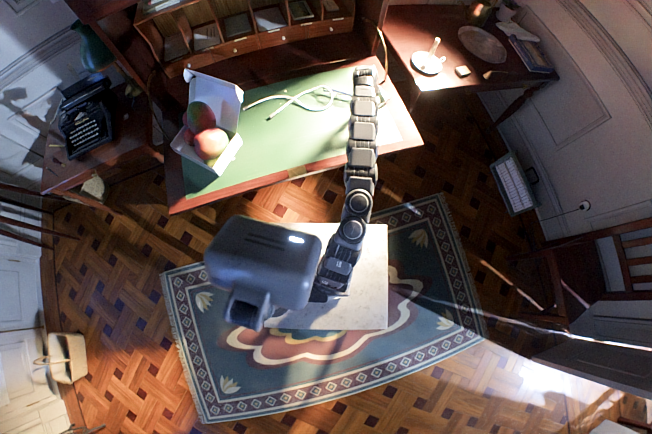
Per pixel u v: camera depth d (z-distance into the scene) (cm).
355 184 51.1
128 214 161.7
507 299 145.1
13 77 73.6
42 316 142.2
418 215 158.8
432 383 134.1
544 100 126.1
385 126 90.0
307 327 86.7
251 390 134.3
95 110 91.6
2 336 104.3
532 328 139.2
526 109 143.6
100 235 158.2
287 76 96.2
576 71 96.2
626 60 67.2
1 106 82.6
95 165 96.9
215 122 80.2
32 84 84.1
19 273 133.8
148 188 166.1
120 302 146.9
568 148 120.1
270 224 25.1
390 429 127.5
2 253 119.9
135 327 143.1
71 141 97.0
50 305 144.7
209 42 90.8
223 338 142.1
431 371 136.1
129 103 104.7
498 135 174.4
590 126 99.9
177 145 85.8
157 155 113.7
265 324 87.0
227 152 82.4
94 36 69.9
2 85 73.1
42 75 83.4
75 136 98.5
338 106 92.1
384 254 92.4
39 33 65.8
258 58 99.1
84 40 68.8
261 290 21.4
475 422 125.5
